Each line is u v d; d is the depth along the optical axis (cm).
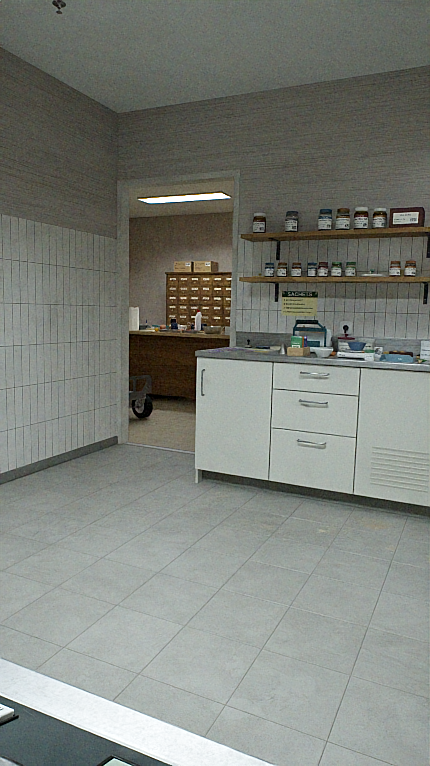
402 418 299.8
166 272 860.0
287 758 140.5
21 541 265.8
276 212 382.9
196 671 173.5
